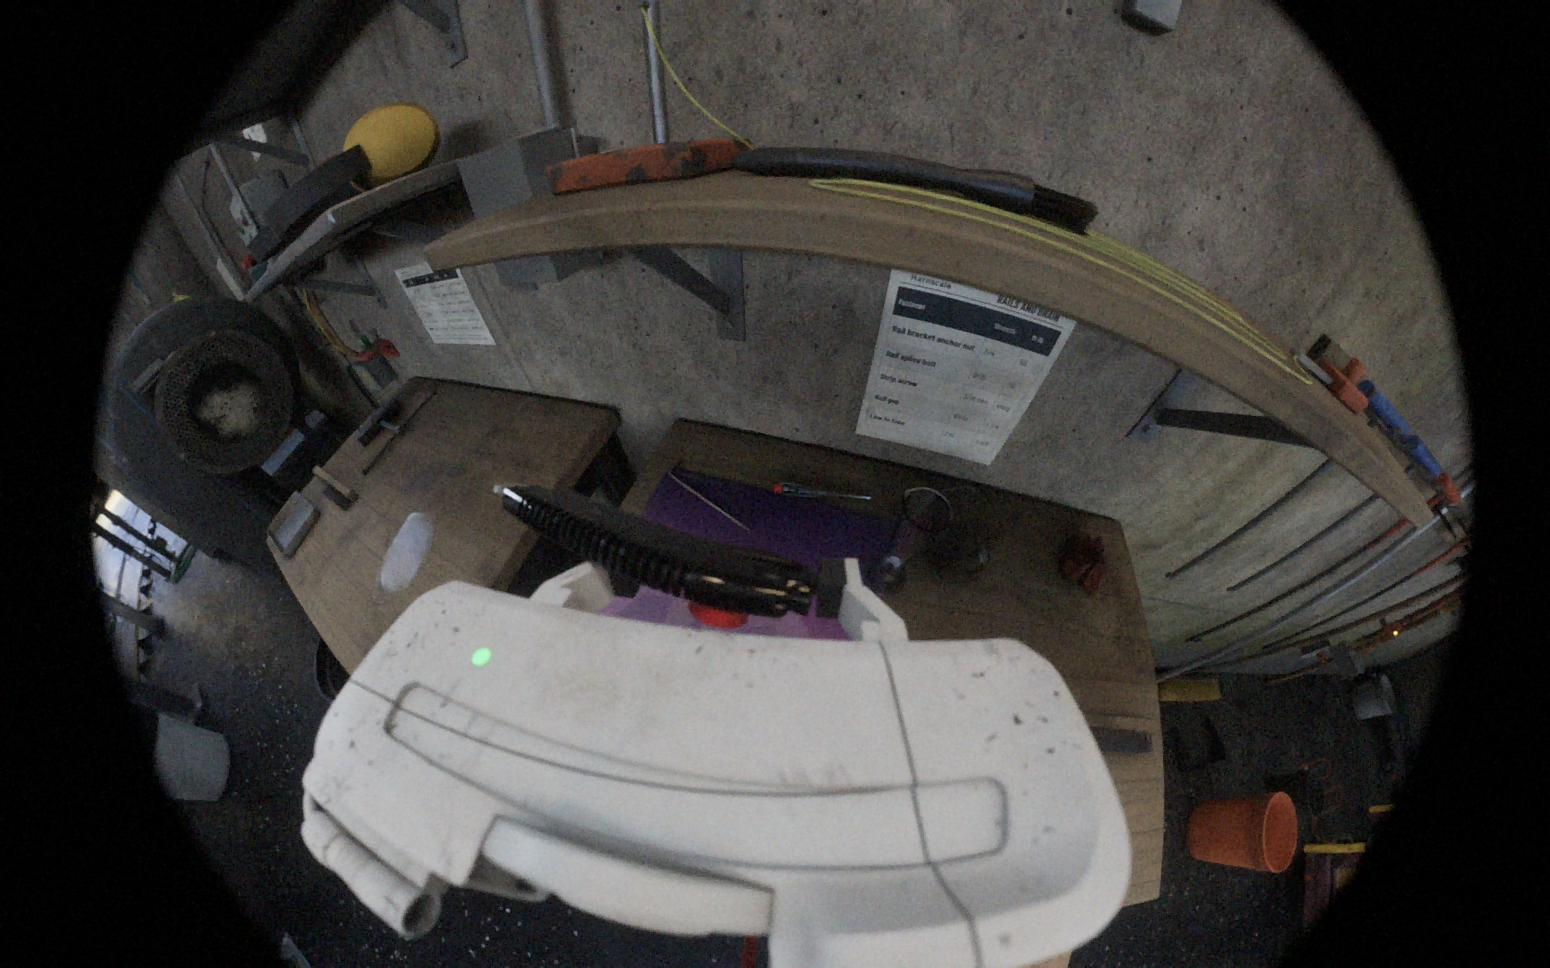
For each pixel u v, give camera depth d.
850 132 0.234
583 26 0.165
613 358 0.534
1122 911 0.466
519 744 0.055
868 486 0.517
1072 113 0.158
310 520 0.406
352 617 0.328
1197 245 0.181
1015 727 0.061
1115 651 0.350
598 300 0.448
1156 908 0.423
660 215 0.110
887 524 0.475
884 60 0.176
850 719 0.066
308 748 0.607
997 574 0.430
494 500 0.481
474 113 0.229
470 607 0.082
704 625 0.386
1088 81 0.131
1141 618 0.375
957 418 0.453
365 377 0.709
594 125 0.254
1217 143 0.108
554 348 0.545
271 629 0.849
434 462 0.529
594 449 0.584
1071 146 0.179
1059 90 0.148
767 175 0.161
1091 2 0.080
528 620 0.082
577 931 0.532
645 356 0.515
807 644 0.085
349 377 0.927
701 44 0.185
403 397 0.672
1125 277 0.093
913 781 0.053
